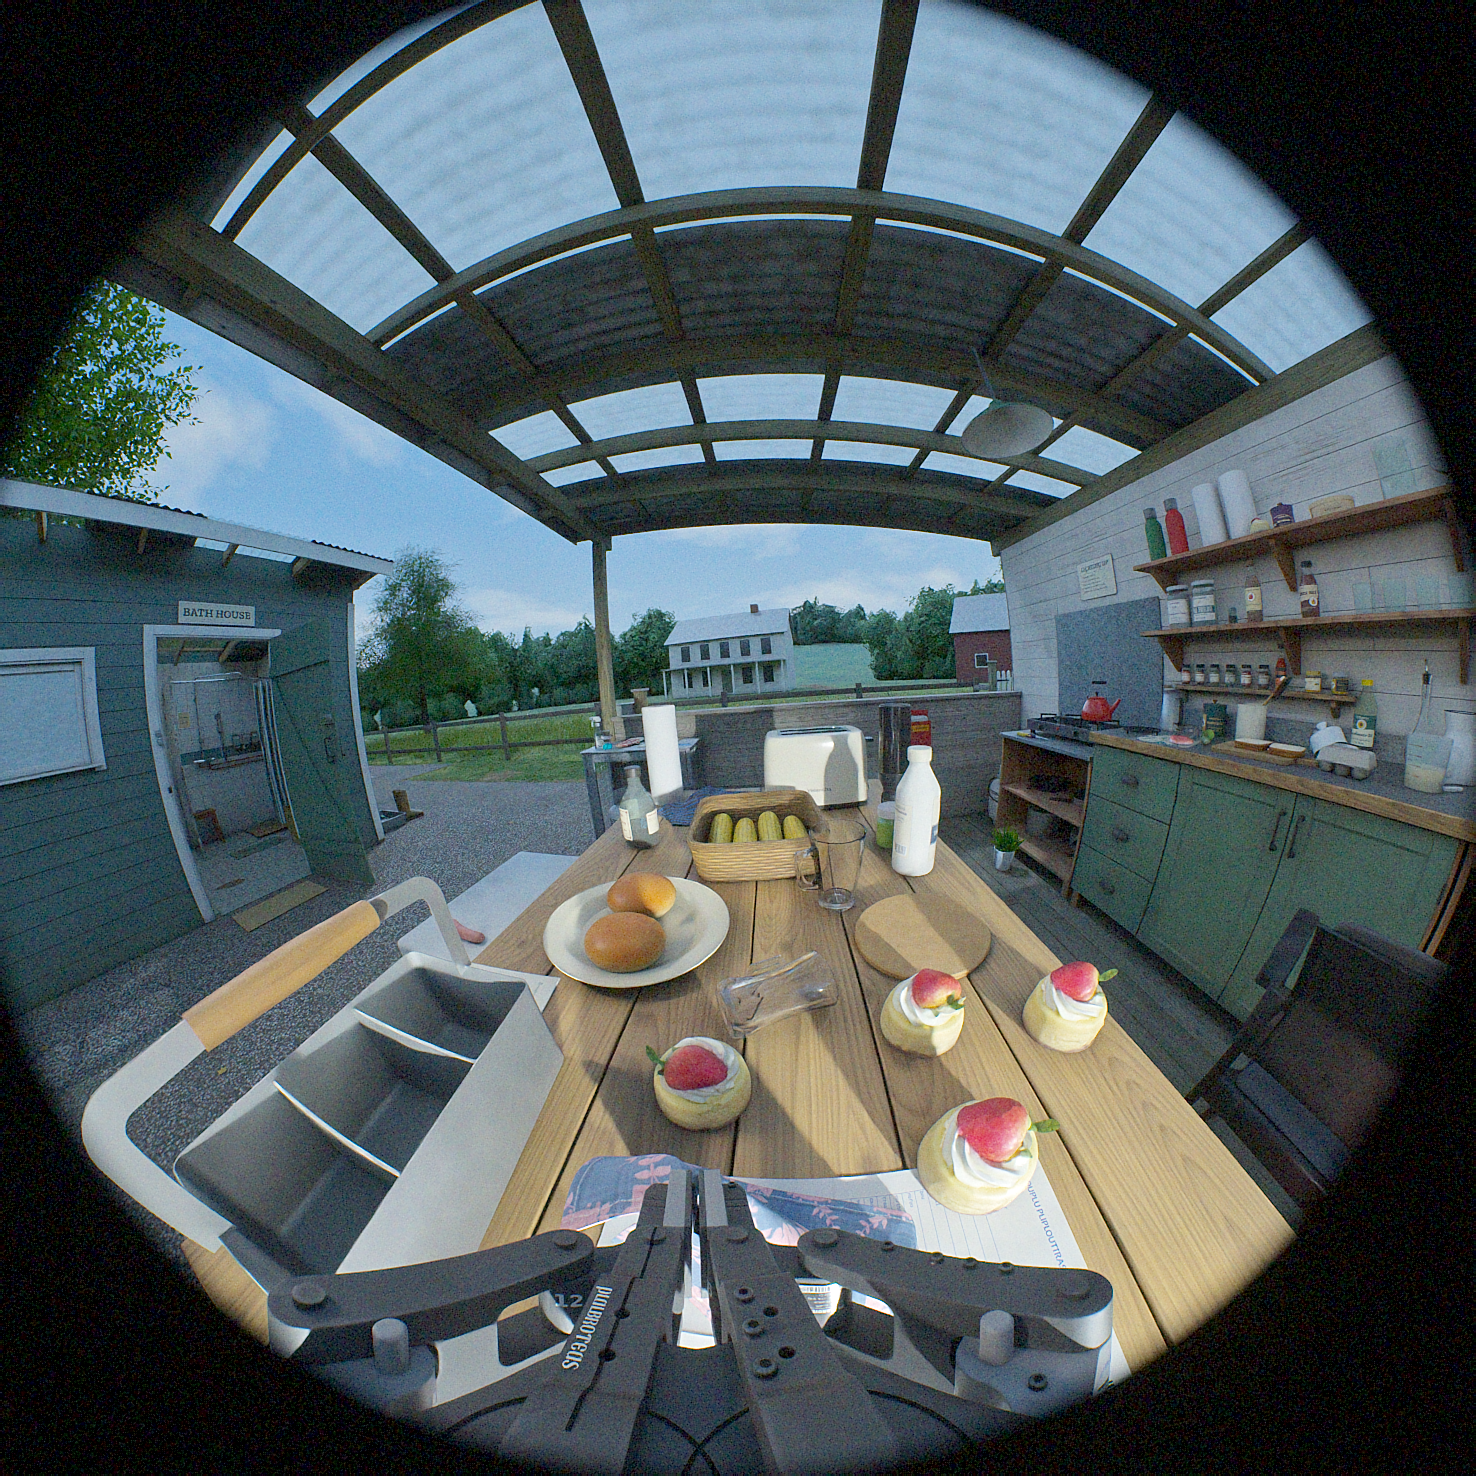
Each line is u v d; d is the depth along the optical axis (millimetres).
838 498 2419
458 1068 148
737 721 2669
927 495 1942
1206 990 387
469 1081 130
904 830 520
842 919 451
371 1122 115
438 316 591
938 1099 166
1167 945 597
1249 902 339
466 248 382
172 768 1469
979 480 1783
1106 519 1185
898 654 45528
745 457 1916
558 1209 101
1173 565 782
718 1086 184
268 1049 448
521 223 363
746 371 1158
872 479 1978
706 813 799
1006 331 635
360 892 1698
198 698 1834
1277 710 445
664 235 495
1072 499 1399
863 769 860
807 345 896
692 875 618
